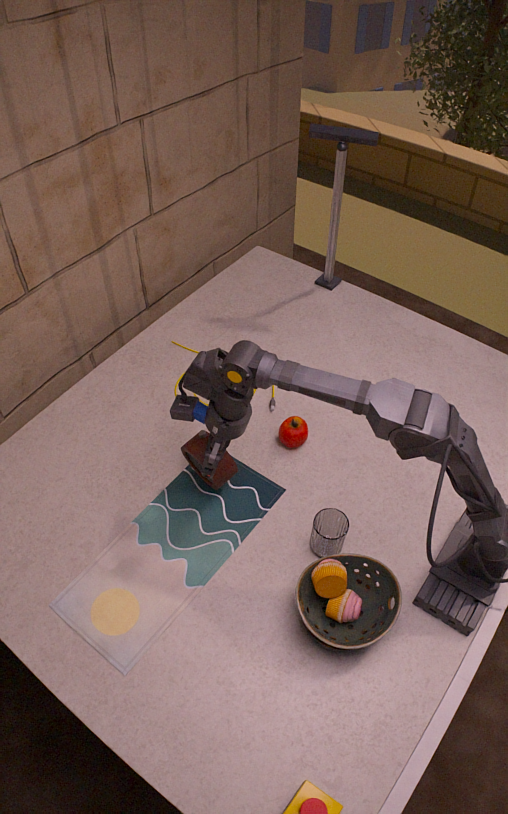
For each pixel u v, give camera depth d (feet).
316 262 10.503
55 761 4.881
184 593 3.222
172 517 3.574
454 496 3.673
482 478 2.554
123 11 3.347
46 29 2.991
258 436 4.032
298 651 2.991
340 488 3.732
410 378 4.421
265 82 4.948
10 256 3.669
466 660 2.931
